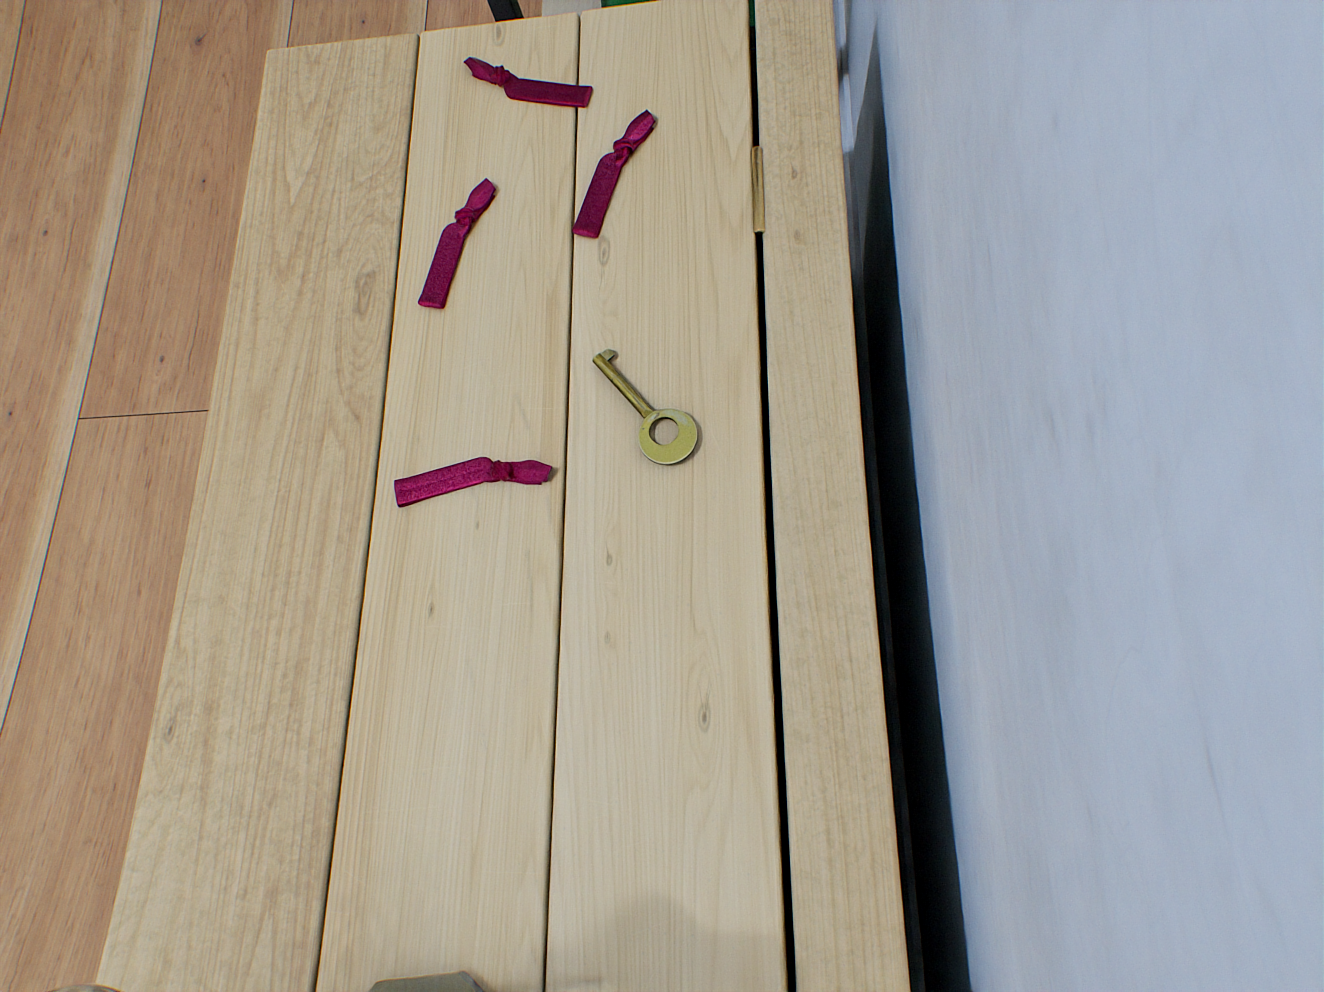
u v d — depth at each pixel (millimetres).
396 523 540
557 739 484
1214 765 171
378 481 551
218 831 497
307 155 641
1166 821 196
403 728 499
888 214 653
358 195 623
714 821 458
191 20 1359
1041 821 303
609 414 540
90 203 1276
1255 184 146
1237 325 153
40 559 1106
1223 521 161
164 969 479
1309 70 133
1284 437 140
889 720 768
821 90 590
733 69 607
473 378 563
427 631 515
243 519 557
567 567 514
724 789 462
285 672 520
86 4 1397
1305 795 142
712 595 495
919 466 547
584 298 569
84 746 1020
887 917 433
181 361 1168
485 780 483
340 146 639
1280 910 153
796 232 560
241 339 600
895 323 637
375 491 553
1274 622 146
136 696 1030
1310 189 132
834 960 431
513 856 468
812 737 463
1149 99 185
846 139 957
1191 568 175
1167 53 177
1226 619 162
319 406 574
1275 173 141
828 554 492
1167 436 183
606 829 465
